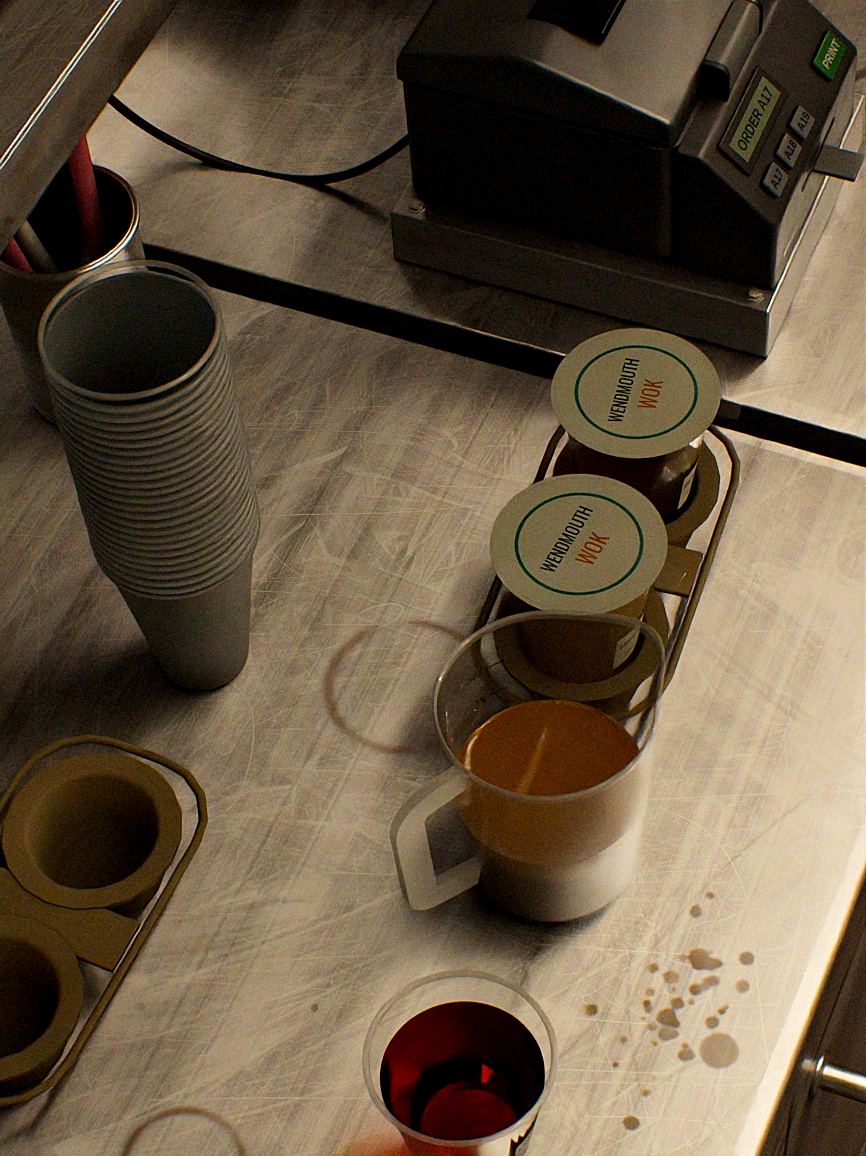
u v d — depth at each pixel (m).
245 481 1.403
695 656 1.526
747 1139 1.343
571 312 1.694
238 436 1.378
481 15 1.604
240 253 1.746
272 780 1.495
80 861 1.468
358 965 1.420
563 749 1.412
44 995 1.418
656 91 1.568
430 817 1.474
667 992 1.398
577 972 1.409
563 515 1.435
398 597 1.567
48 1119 1.377
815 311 1.680
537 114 1.598
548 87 1.571
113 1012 1.413
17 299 1.567
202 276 1.761
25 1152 1.366
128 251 1.563
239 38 1.874
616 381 1.490
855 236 1.717
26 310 1.572
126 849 1.471
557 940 1.421
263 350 1.692
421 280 1.720
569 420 1.475
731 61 1.584
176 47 1.874
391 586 1.572
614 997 1.398
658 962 1.409
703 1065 1.370
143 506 1.363
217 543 1.404
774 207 1.591
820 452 1.643
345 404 1.660
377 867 1.457
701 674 1.518
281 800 1.487
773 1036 1.378
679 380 1.488
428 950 1.423
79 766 1.454
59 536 1.612
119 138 1.821
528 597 1.404
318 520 1.606
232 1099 1.377
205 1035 1.401
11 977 1.420
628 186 1.610
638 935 1.420
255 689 1.534
